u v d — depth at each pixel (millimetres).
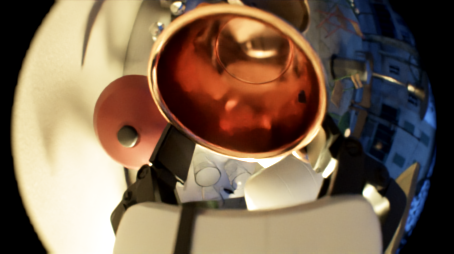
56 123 61
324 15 1277
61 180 62
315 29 1341
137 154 149
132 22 200
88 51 95
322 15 1267
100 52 129
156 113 145
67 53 51
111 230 161
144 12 205
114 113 121
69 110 86
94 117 122
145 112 137
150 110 140
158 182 66
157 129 151
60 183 58
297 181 140
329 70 1754
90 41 88
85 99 123
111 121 122
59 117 66
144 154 154
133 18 193
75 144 104
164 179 68
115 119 123
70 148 91
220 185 512
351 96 2475
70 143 92
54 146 57
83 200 102
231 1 188
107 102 117
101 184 175
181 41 52
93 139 160
